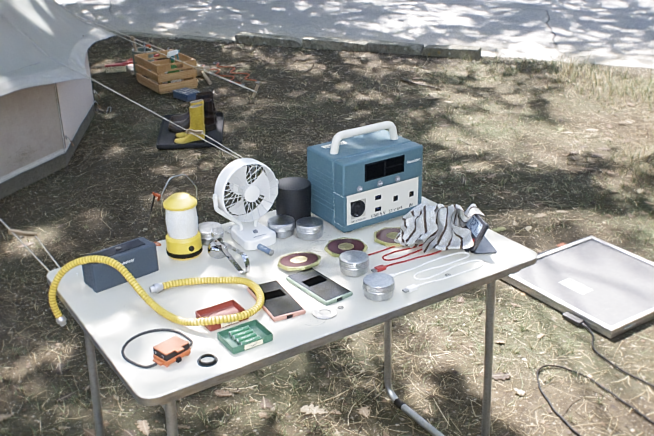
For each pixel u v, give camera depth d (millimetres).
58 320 1868
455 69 6410
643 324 3009
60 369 2799
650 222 3810
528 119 5247
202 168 4534
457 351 2869
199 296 1814
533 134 4976
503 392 2651
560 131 5015
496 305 3148
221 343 1642
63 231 3808
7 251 3620
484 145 4809
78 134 4950
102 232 3797
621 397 2618
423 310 3116
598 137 4908
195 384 1523
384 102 5625
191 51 7132
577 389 2659
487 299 2058
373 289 1769
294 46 7235
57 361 2850
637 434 2454
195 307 1771
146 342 1649
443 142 4869
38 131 4353
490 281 1940
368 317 1723
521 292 3235
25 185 4317
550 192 4148
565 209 3957
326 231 2109
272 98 5766
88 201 4128
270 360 1605
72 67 4382
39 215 3987
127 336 1670
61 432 2498
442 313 3100
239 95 5834
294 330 1682
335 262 1952
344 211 2053
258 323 1686
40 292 3292
